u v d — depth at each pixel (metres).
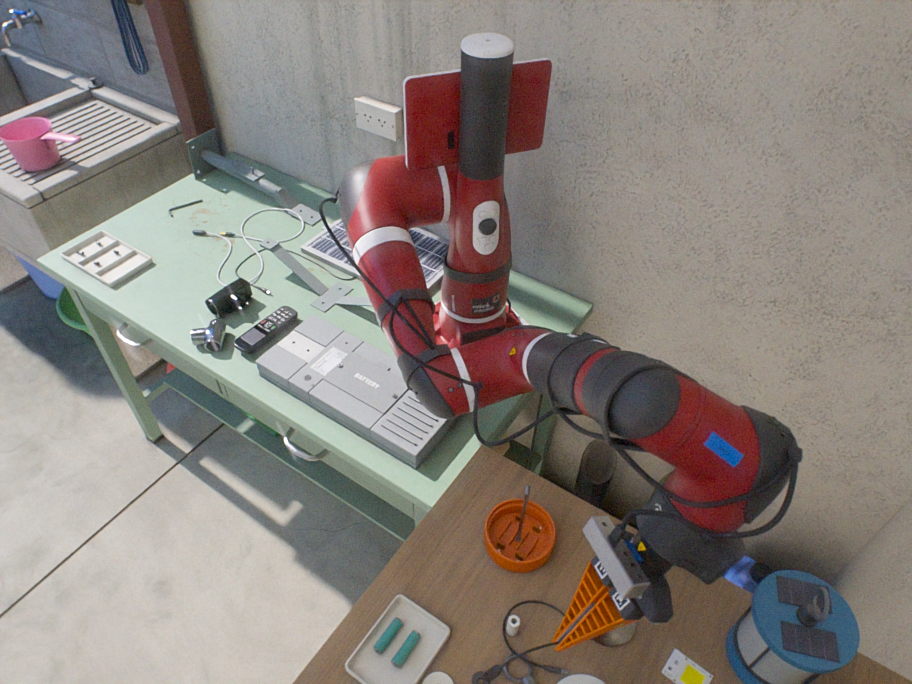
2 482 2.000
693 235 1.258
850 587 1.426
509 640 0.875
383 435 1.175
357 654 0.853
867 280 1.117
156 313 1.456
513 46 0.976
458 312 1.301
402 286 1.048
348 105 1.578
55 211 1.760
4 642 1.667
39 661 1.637
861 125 0.983
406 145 1.079
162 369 2.340
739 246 1.217
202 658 1.652
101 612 1.728
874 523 1.421
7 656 1.643
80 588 1.772
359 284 1.536
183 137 2.004
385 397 1.233
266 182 1.737
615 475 1.847
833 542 1.524
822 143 1.030
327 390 1.247
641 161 1.228
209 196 1.786
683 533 0.667
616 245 1.375
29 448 2.090
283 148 1.822
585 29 1.138
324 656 0.856
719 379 1.431
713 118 1.104
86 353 2.388
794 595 0.783
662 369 0.628
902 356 1.161
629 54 1.121
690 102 1.110
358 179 1.142
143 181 1.951
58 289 2.536
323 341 1.339
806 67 0.979
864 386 1.240
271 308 1.473
